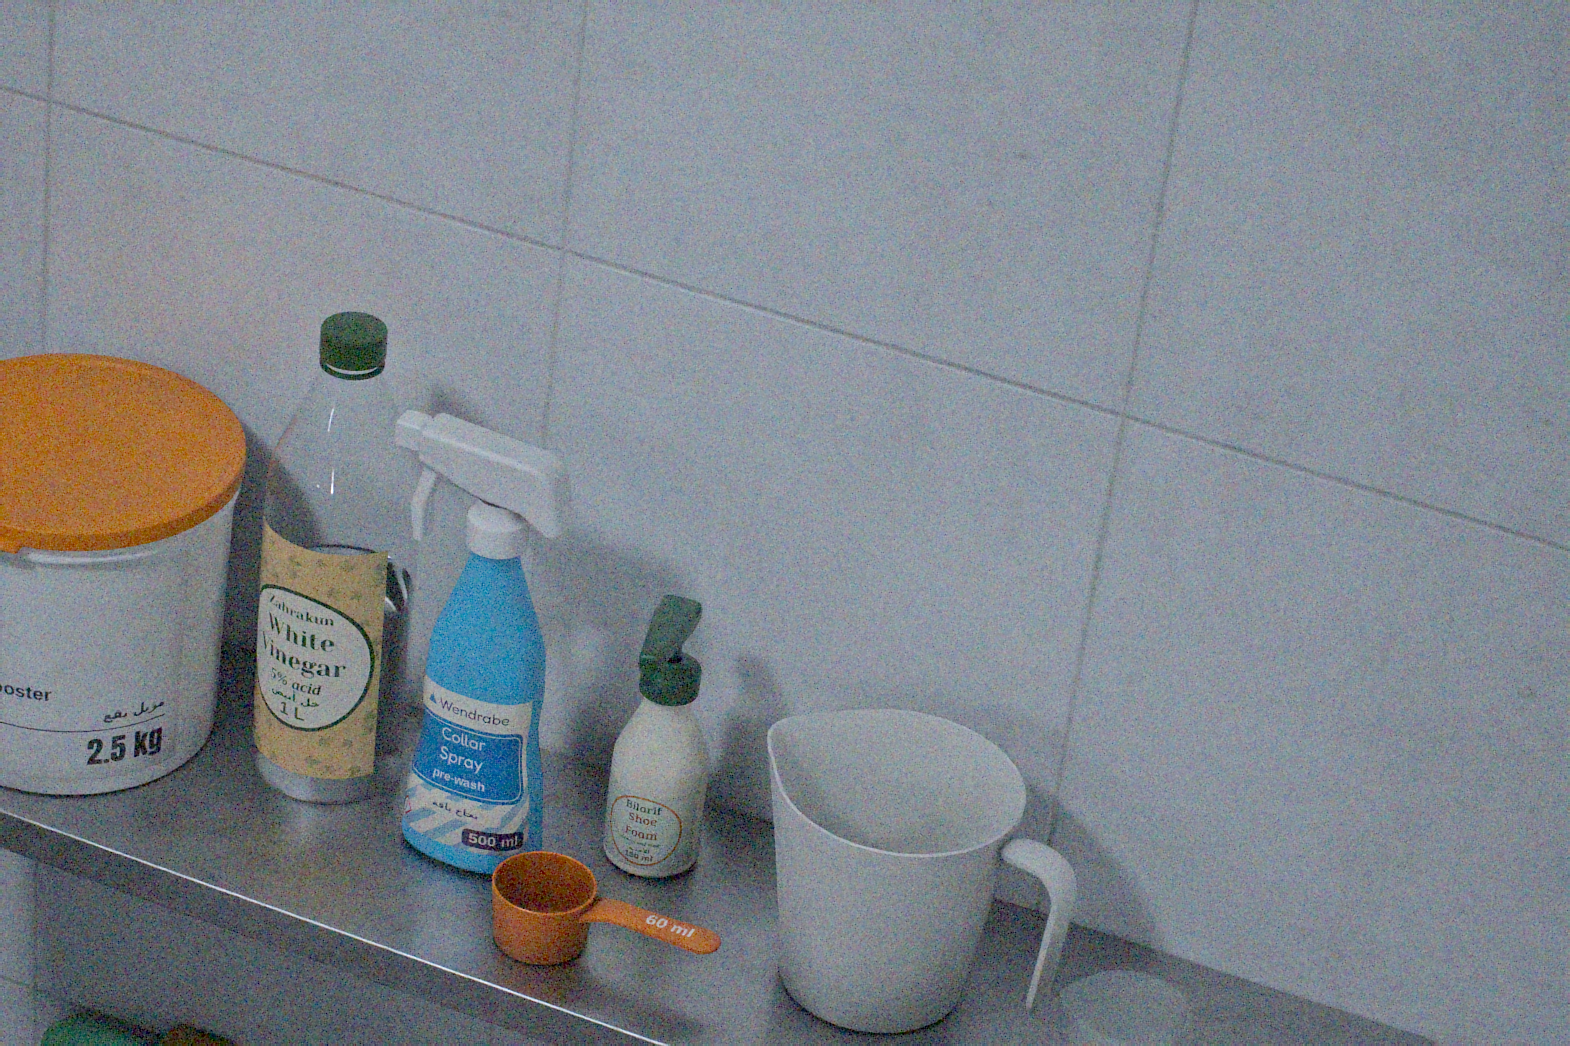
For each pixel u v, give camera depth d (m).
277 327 2.196
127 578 2.103
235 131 2.147
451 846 2.149
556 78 2.056
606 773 2.243
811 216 2.037
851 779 2.113
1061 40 1.938
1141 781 2.118
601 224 2.086
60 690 2.132
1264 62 1.903
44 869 2.453
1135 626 2.075
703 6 2.004
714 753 2.216
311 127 2.127
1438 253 1.914
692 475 2.137
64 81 2.174
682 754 2.131
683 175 2.054
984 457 2.063
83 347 2.254
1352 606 2.021
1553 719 2.007
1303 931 2.123
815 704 2.175
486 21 2.056
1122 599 2.071
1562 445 1.936
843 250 2.039
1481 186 1.890
